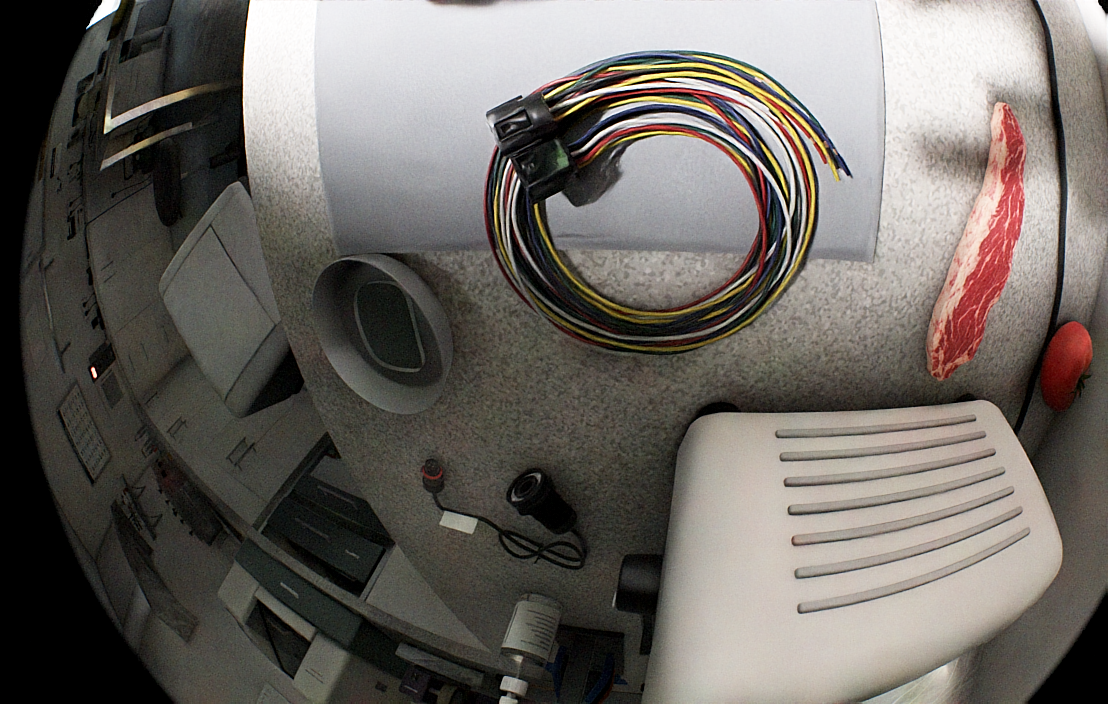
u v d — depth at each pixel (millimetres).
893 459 129
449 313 197
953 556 78
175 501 856
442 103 150
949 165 120
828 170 135
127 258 1107
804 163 136
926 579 74
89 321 822
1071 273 109
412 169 165
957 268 131
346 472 1244
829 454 138
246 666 548
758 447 151
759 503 126
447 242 177
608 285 175
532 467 235
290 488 1104
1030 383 143
